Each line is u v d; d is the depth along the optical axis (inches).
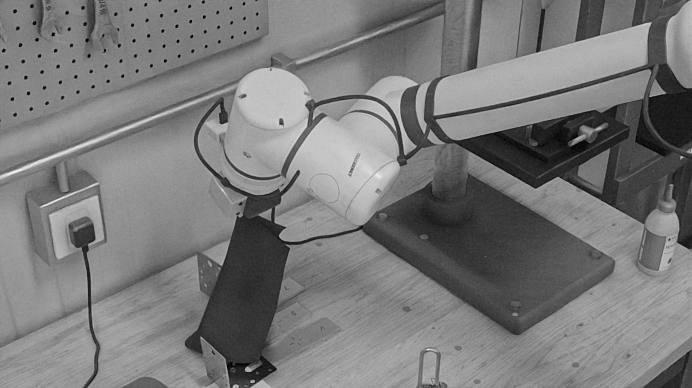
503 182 82.52
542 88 51.25
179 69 66.70
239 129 54.51
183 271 73.32
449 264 71.87
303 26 72.11
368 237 76.62
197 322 68.98
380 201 55.33
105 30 59.47
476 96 53.44
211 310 64.73
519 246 73.54
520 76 51.98
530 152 63.72
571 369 65.49
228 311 64.78
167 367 65.52
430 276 72.59
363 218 53.89
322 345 67.25
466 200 74.99
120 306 70.23
